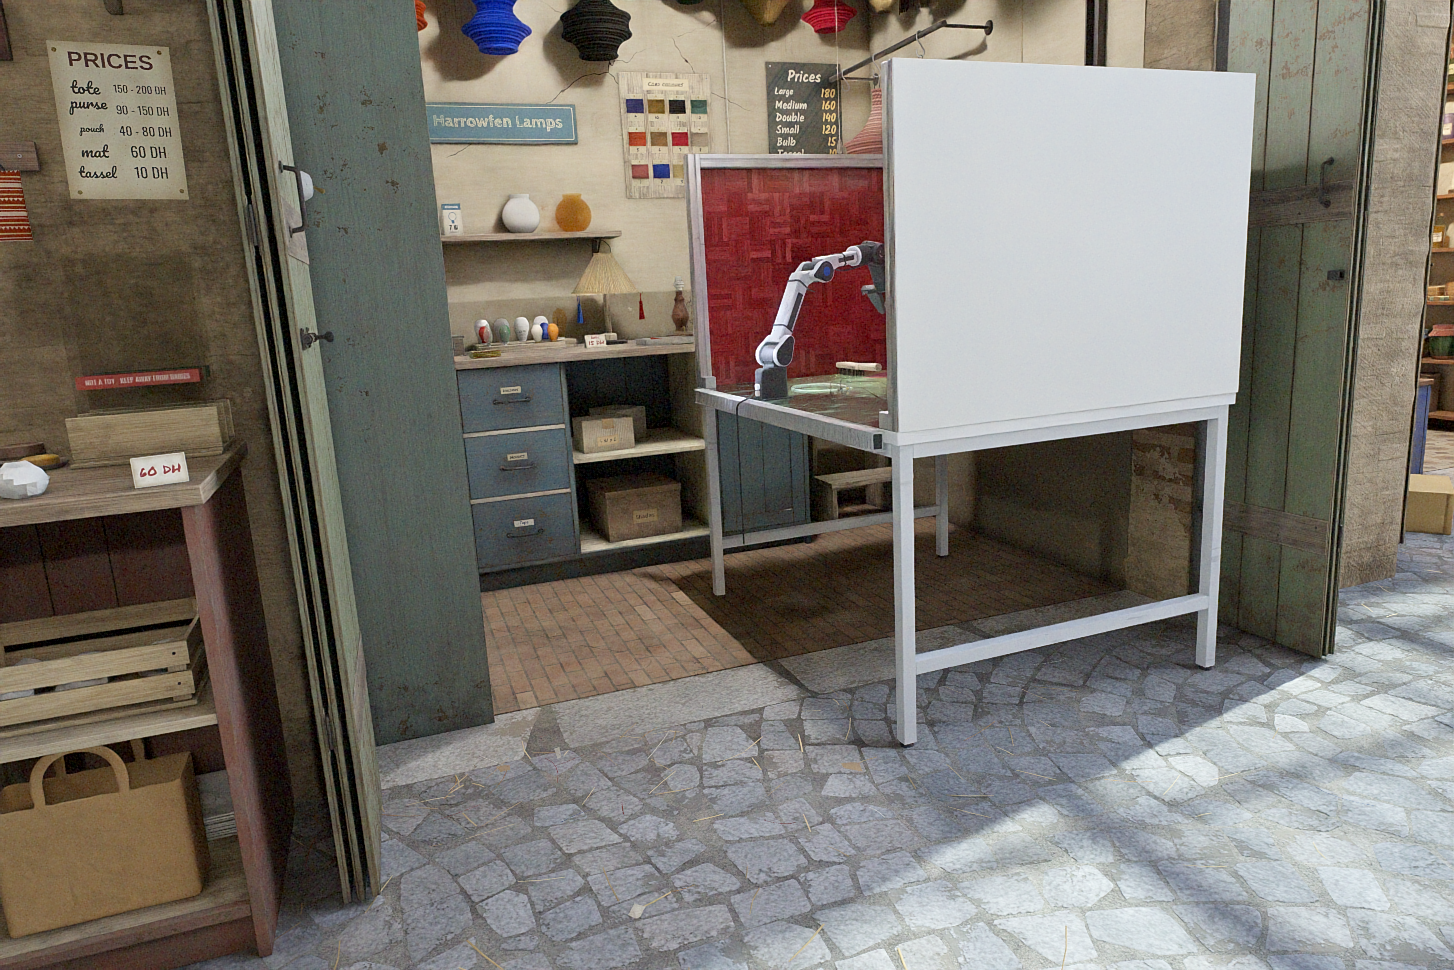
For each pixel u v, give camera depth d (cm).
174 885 154.0
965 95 188.1
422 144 207.5
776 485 375.0
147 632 168.2
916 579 331.0
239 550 171.9
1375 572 304.1
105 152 170.7
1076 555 330.6
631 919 159.1
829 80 413.3
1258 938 146.9
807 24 408.1
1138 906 155.9
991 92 190.2
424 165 208.3
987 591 314.5
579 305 365.7
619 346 358.1
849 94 420.5
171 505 137.2
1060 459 332.5
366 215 205.9
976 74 188.2
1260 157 242.6
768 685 249.8
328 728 158.0
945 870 167.9
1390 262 281.4
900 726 212.5
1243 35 242.9
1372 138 220.5
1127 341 214.1
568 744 223.0
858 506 443.4
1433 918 149.3
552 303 389.9
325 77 198.6
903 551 202.9
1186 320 219.6
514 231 368.4
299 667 198.3
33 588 174.8
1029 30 321.2
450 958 152.0
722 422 361.5
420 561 222.7
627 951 151.3
